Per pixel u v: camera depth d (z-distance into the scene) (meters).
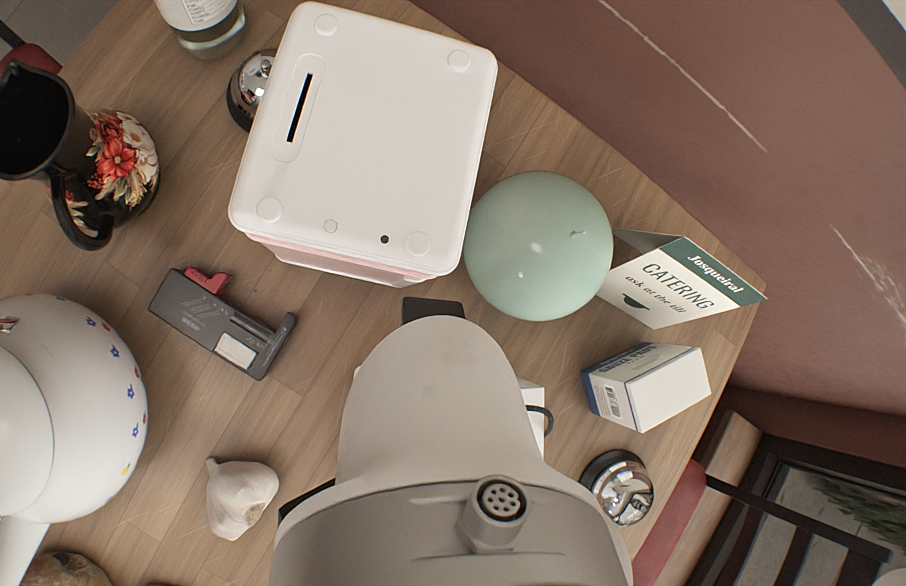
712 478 0.800
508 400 0.104
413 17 0.426
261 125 0.211
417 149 0.228
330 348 0.389
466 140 0.234
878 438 0.735
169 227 0.363
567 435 0.434
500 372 0.111
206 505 0.319
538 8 0.452
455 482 0.078
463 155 0.233
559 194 0.325
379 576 0.064
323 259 0.292
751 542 0.671
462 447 0.085
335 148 0.218
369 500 0.076
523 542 0.071
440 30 0.431
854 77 0.298
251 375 0.349
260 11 0.391
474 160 0.236
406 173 0.226
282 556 0.078
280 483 0.370
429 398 0.097
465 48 0.238
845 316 0.586
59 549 0.314
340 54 0.222
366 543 0.069
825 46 0.295
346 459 0.102
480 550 0.066
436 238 0.227
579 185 0.343
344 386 0.389
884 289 0.480
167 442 0.350
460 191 0.231
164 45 0.368
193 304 0.342
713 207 0.582
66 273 0.338
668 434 0.462
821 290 0.576
